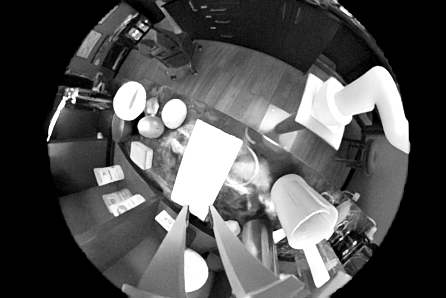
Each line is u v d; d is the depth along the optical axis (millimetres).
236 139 219
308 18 188
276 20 358
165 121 230
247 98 969
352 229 134
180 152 259
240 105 986
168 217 251
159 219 228
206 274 170
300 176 206
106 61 876
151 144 280
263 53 894
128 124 244
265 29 506
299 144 896
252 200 230
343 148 772
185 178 251
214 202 249
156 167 281
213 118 237
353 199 506
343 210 167
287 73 866
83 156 145
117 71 1459
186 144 254
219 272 245
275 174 217
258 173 224
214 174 234
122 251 99
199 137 234
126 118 194
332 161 816
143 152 251
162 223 224
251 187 229
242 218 237
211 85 1031
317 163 860
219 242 55
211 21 580
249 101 967
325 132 266
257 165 223
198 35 870
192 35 886
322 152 843
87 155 167
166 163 271
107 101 213
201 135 232
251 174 227
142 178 278
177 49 664
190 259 201
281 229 217
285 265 193
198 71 1052
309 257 78
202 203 245
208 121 240
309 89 267
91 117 264
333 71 609
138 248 180
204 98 1052
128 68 1424
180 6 331
